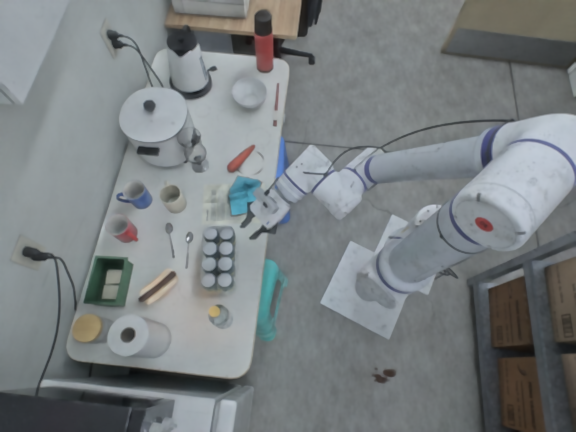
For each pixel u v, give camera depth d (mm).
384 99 2535
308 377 1875
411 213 2222
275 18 1779
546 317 1456
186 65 1432
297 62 2641
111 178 1415
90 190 1280
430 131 2445
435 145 852
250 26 1757
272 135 1520
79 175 1206
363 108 2503
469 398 1853
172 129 1286
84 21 1149
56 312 1160
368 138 2414
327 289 2030
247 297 1273
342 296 2017
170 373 1869
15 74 713
